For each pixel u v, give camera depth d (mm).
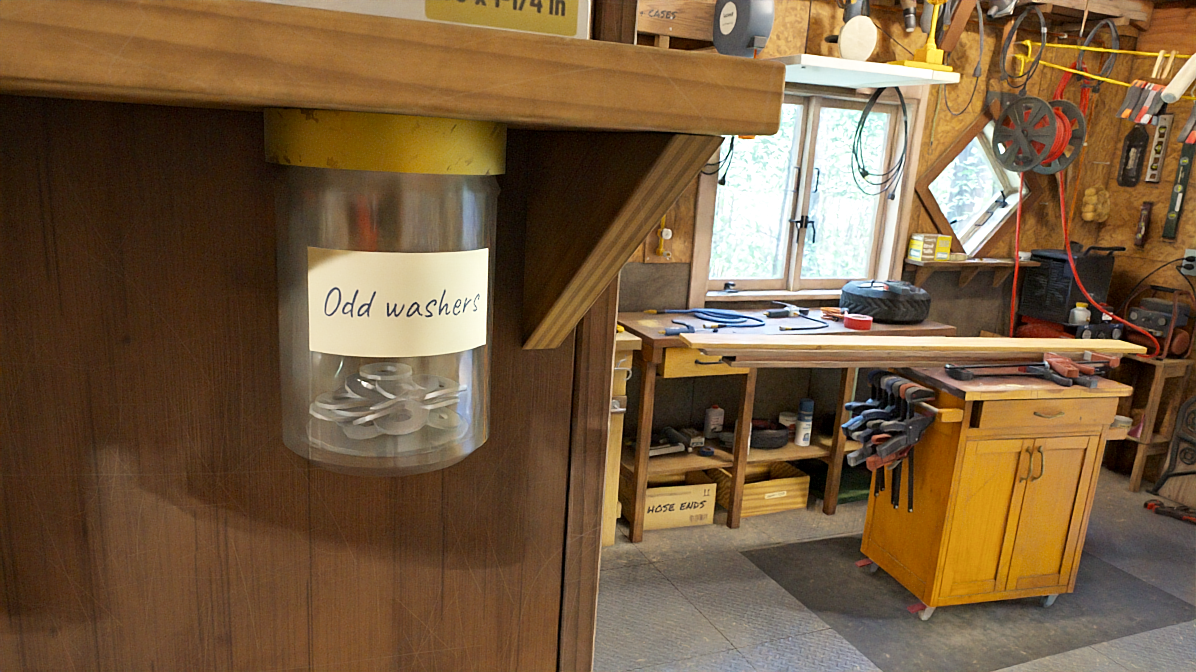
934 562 2885
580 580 417
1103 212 4528
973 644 2843
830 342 2940
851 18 3219
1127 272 4552
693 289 3751
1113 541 3719
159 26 161
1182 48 4245
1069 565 3041
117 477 322
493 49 186
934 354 2980
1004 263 4272
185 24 162
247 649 359
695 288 3753
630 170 263
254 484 343
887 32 3836
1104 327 4194
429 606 388
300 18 170
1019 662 2755
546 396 385
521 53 188
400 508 371
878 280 4253
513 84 189
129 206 302
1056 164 4077
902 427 2855
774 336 2983
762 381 4049
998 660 2759
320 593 366
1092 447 2928
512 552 398
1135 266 4511
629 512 3619
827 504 3808
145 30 160
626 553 3337
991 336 4434
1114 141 4573
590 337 386
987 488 2857
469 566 391
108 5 157
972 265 4190
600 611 2908
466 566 390
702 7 2818
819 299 4060
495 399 375
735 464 3557
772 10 2680
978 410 2750
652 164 249
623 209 271
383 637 383
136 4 158
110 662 338
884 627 2915
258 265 323
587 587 420
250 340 329
